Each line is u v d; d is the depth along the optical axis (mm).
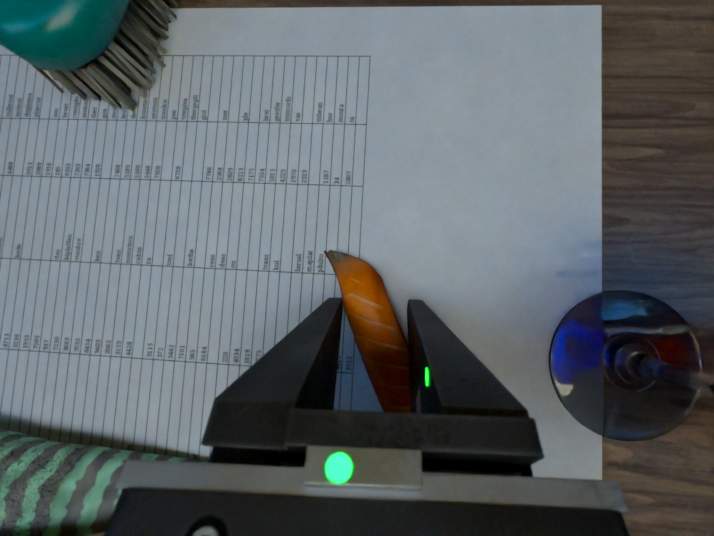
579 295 178
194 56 204
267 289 189
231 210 194
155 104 203
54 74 192
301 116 196
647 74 185
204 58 203
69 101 207
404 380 157
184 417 187
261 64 201
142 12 188
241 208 194
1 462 162
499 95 189
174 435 186
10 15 154
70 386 192
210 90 201
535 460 72
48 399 193
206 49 204
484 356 179
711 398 170
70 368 193
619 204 180
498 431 71
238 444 74
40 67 170
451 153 189
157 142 201
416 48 195
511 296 180
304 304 187
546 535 64
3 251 202
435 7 196
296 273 189
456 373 94
